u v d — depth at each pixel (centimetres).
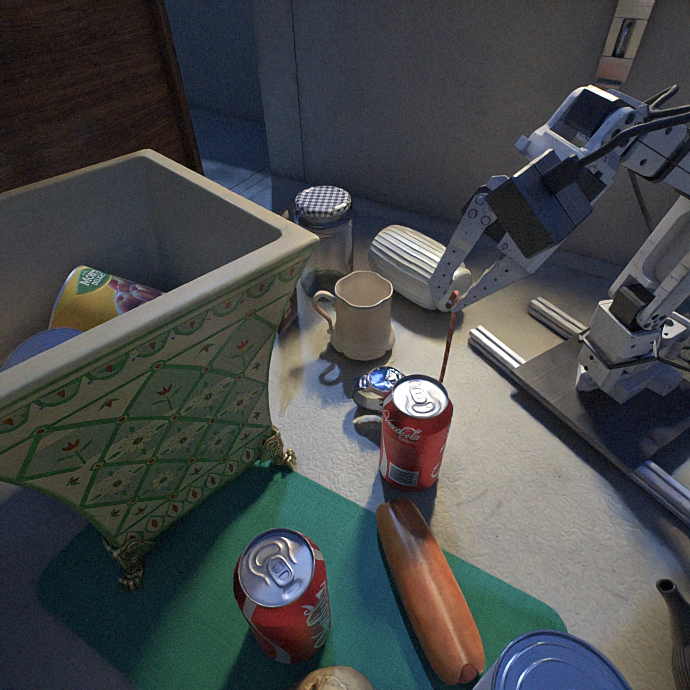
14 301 40.0
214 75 124.3
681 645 33.8
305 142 92.2
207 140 116.3
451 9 65.7
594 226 73.5
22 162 51.9
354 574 41.1
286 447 51.2
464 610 36.3
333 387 57.3
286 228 31.7
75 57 52.8
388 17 70.6
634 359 47.8
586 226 74.1
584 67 61.9
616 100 27.8
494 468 48.9
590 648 27.4
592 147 28.5
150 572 41.6
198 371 32.7
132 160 42.9
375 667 36.1
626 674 35.9
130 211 44.1
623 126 27.8
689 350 60.7
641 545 42.9
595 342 48.2
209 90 128.3
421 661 36.4
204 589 40.5
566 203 24.6
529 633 27.9
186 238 41.7
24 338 41.3
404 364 59.9
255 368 38.1
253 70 117.2
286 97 88.2
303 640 32.4
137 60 59.1
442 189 83.1
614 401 51.6
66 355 23.3
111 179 42.4
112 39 55.6
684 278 39.0
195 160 70.5
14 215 38.5
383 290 58.3
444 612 36.1
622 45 55.5
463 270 61.7
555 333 63.5
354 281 59.0
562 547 42.9
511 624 38.1
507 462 49.4
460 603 36.6
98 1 52.8
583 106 29.6
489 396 55.8
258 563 30.5
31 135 51.7
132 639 37.8
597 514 45.1
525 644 27.8
